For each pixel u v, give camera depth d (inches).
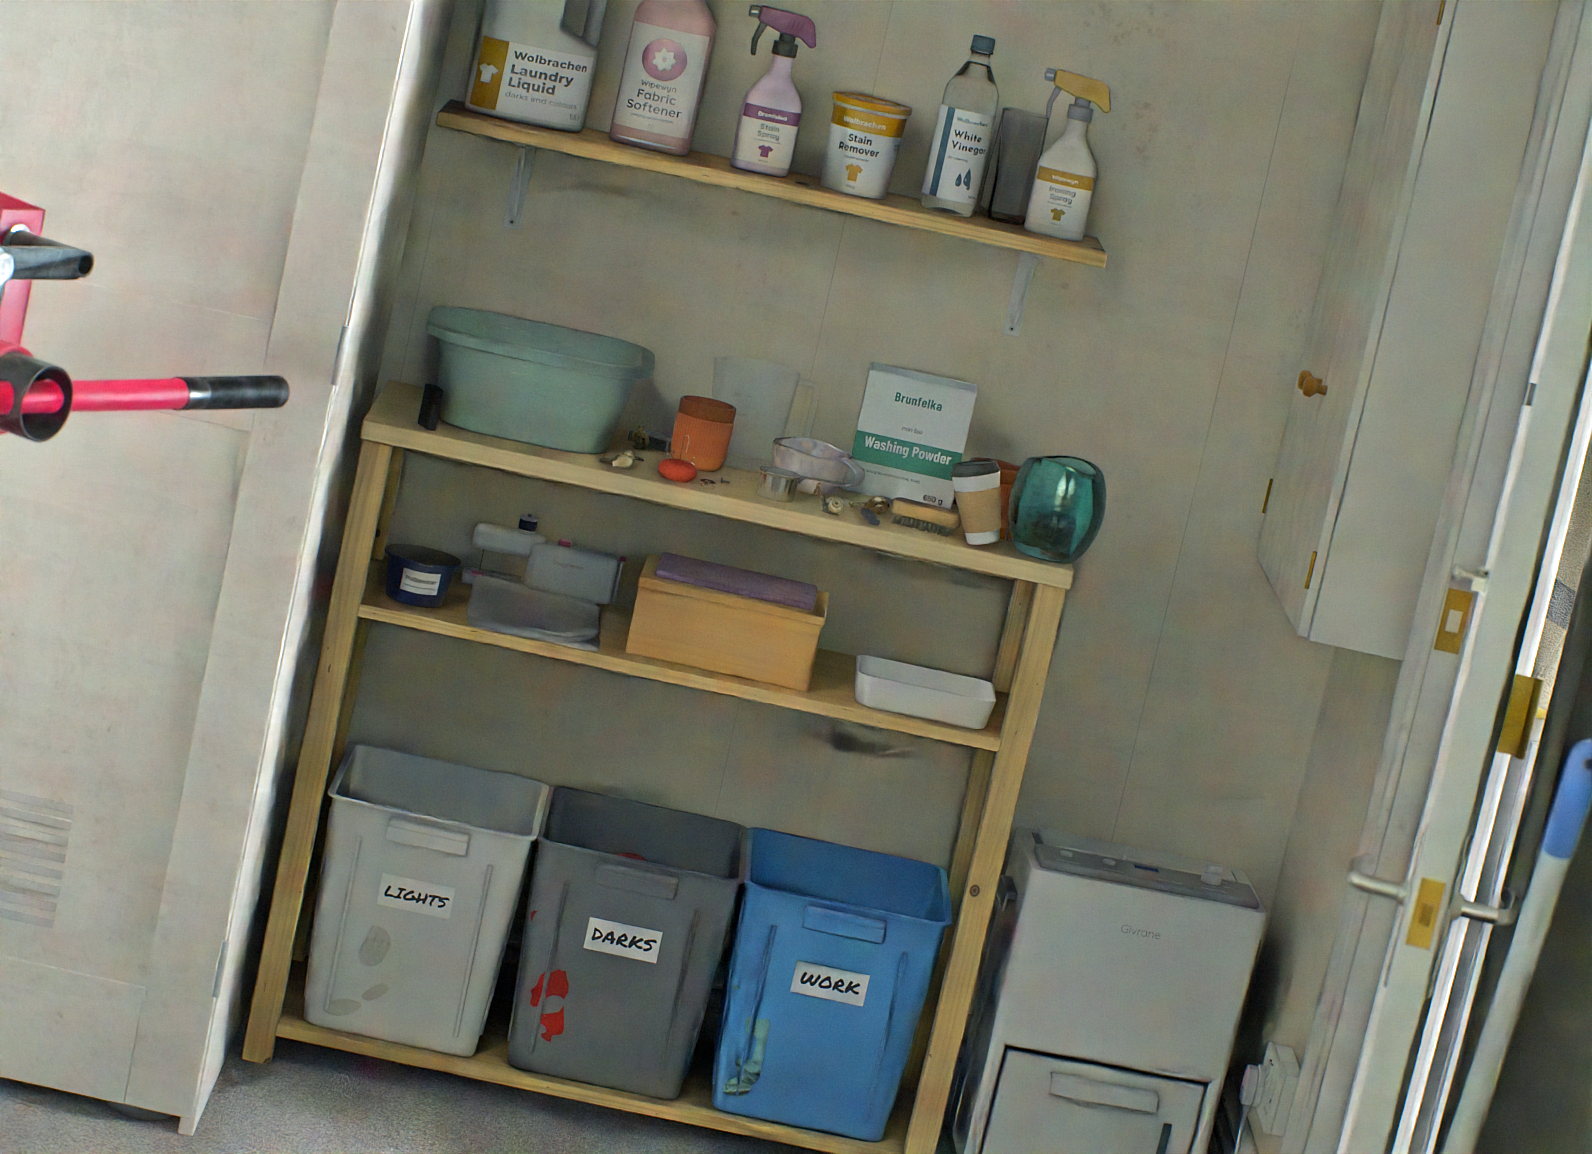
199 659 221.10
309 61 215.43
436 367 248.30
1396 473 225.57
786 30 239.59
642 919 239.18
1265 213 246.37
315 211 216.66
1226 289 247.19
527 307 247.63
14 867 223.08
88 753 222.05
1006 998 240.25
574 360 234.39
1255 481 249.24
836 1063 240.98
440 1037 241.03
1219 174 245.98
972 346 247.90
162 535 219.92
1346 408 226.43
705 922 239.16
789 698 236.56
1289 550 235.98
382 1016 240.80
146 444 219.06
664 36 239.06
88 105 215.88
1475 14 221.11
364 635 248.60
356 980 240.33
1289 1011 240.43
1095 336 247.74
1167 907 239.57
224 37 215.22
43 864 223.16
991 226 239.98
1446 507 221.52
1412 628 223.46
